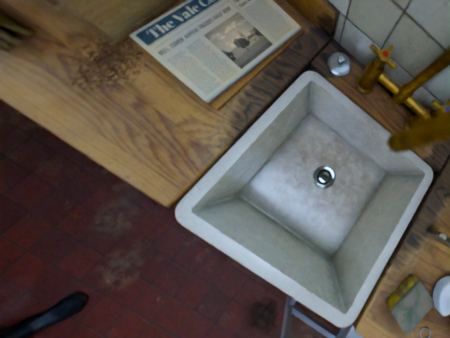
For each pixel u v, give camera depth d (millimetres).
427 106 419
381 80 366
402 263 389
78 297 872
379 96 435
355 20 349
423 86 381
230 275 1054
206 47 339
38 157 927
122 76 314
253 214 490
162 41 324
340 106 433
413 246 400
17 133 920
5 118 919
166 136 317
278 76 380
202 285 1016
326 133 632
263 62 371
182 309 980
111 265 936
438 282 397
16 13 291
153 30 323
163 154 312
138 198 1002
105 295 916
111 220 961
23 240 873
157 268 979
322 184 604
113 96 307
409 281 374
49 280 875
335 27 404
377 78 368
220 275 1043
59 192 927
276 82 378
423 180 443
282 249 424
